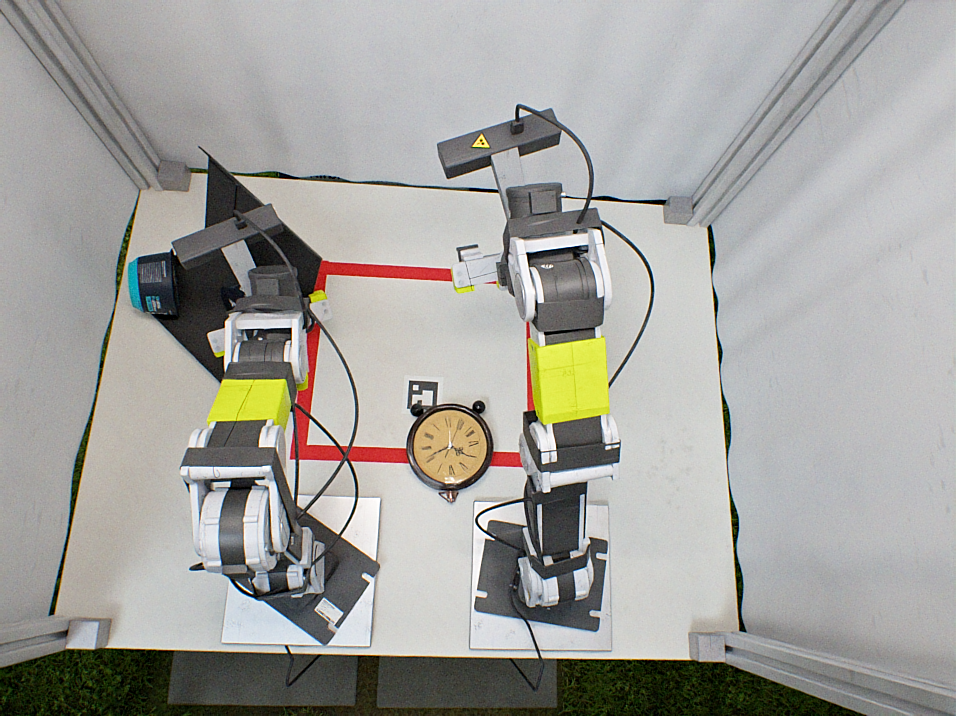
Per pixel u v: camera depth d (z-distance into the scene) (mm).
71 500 1631
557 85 866
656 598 954
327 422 988
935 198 621
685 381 1057
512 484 985
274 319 735
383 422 995
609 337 1068
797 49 797
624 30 777
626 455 1013
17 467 802
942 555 588
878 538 675
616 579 957
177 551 916
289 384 692
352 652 898
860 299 721
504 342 1050
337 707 1564
